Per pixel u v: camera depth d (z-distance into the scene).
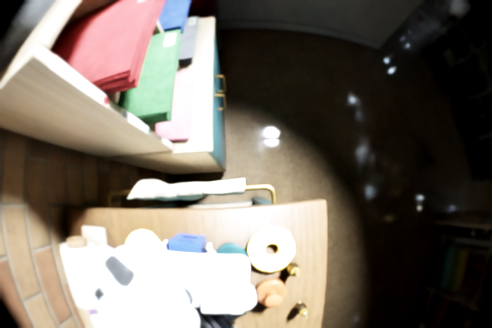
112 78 0.167
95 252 0.102
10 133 0.133
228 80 1.298
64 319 0.169
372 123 1.325
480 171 1.245
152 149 0.437
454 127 1.451
